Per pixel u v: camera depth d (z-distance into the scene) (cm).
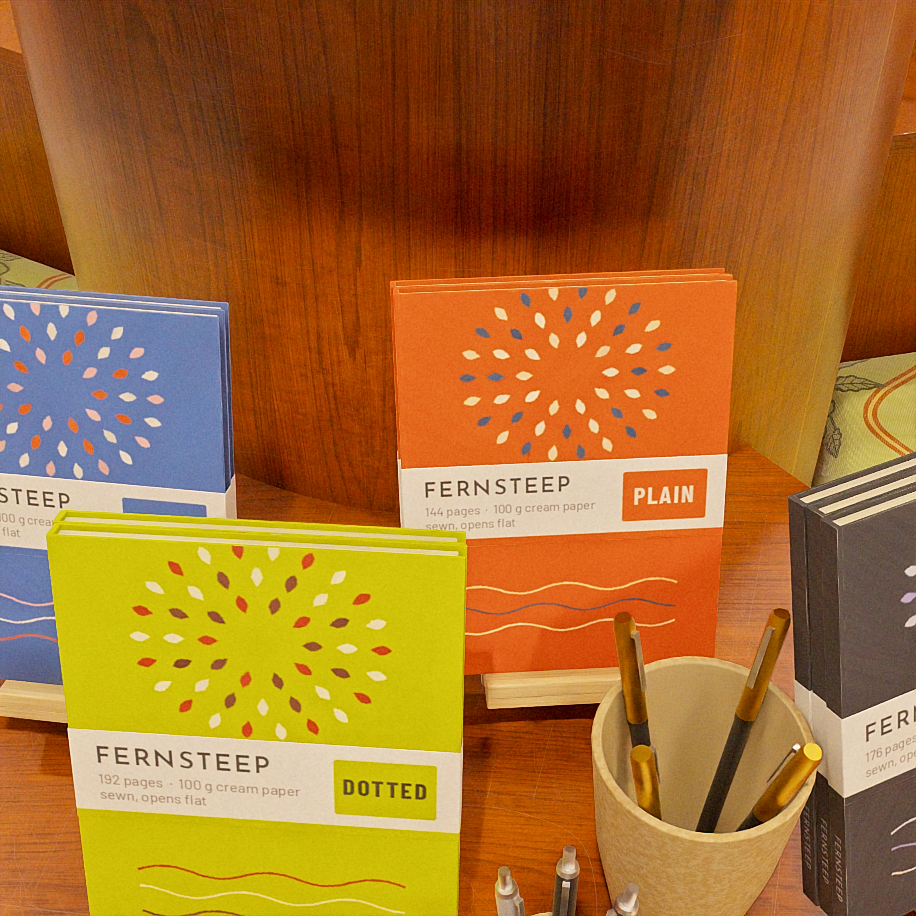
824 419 113.8
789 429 104.0
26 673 80.1
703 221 82.5
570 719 82.5
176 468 73.3
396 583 58.2
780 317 93.0
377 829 63.6
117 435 73.0
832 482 61.7
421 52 71.7
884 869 67.1
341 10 70.8
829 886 68.4
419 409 73.5
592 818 77.5
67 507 75.1
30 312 70.7
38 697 77.6
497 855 75.9
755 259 87.1
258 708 61.3
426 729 61.1
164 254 87.8
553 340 72.4
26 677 80.2
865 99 86.2
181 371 71.0
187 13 74.0
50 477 74.5
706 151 79.0
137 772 63.2
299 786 62.9
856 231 96.7
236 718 61.6
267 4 71.6
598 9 70.8
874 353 139.3
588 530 77.1
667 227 81.6
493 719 82.5
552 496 76.1
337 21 71.2
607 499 76.3
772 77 78.0
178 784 63.4
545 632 79.7
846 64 81.9
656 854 62.7
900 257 131.5
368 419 89.8
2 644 79.5
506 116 74.2
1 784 79.4
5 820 77.6
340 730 61.5
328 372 87.8
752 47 75.7
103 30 78.7
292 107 75.4
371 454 91.9
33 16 85.1
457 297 71.1
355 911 65.7
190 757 62.7
